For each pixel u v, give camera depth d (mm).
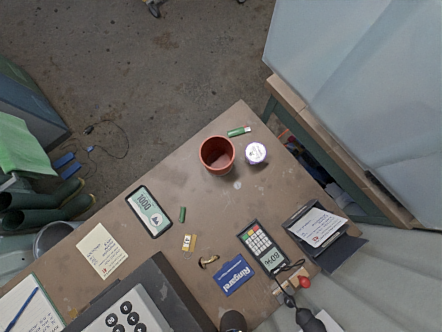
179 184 686
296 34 1592
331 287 538
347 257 512
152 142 1503
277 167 681
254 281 630
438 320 320
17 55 1665
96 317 547
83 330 505
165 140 1501
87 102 1577
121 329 495
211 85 1554
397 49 589
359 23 607
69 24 1691
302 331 410
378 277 462
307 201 660
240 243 649
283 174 677
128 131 1525
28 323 631
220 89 1546
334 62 512
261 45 1590
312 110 571
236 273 622
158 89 1568
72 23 1692
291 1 1638
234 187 676
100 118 1551
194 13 1660
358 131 484
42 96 1482
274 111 693
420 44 585
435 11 602
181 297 556
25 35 1691
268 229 652
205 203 673
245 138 701
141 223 658
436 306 338
